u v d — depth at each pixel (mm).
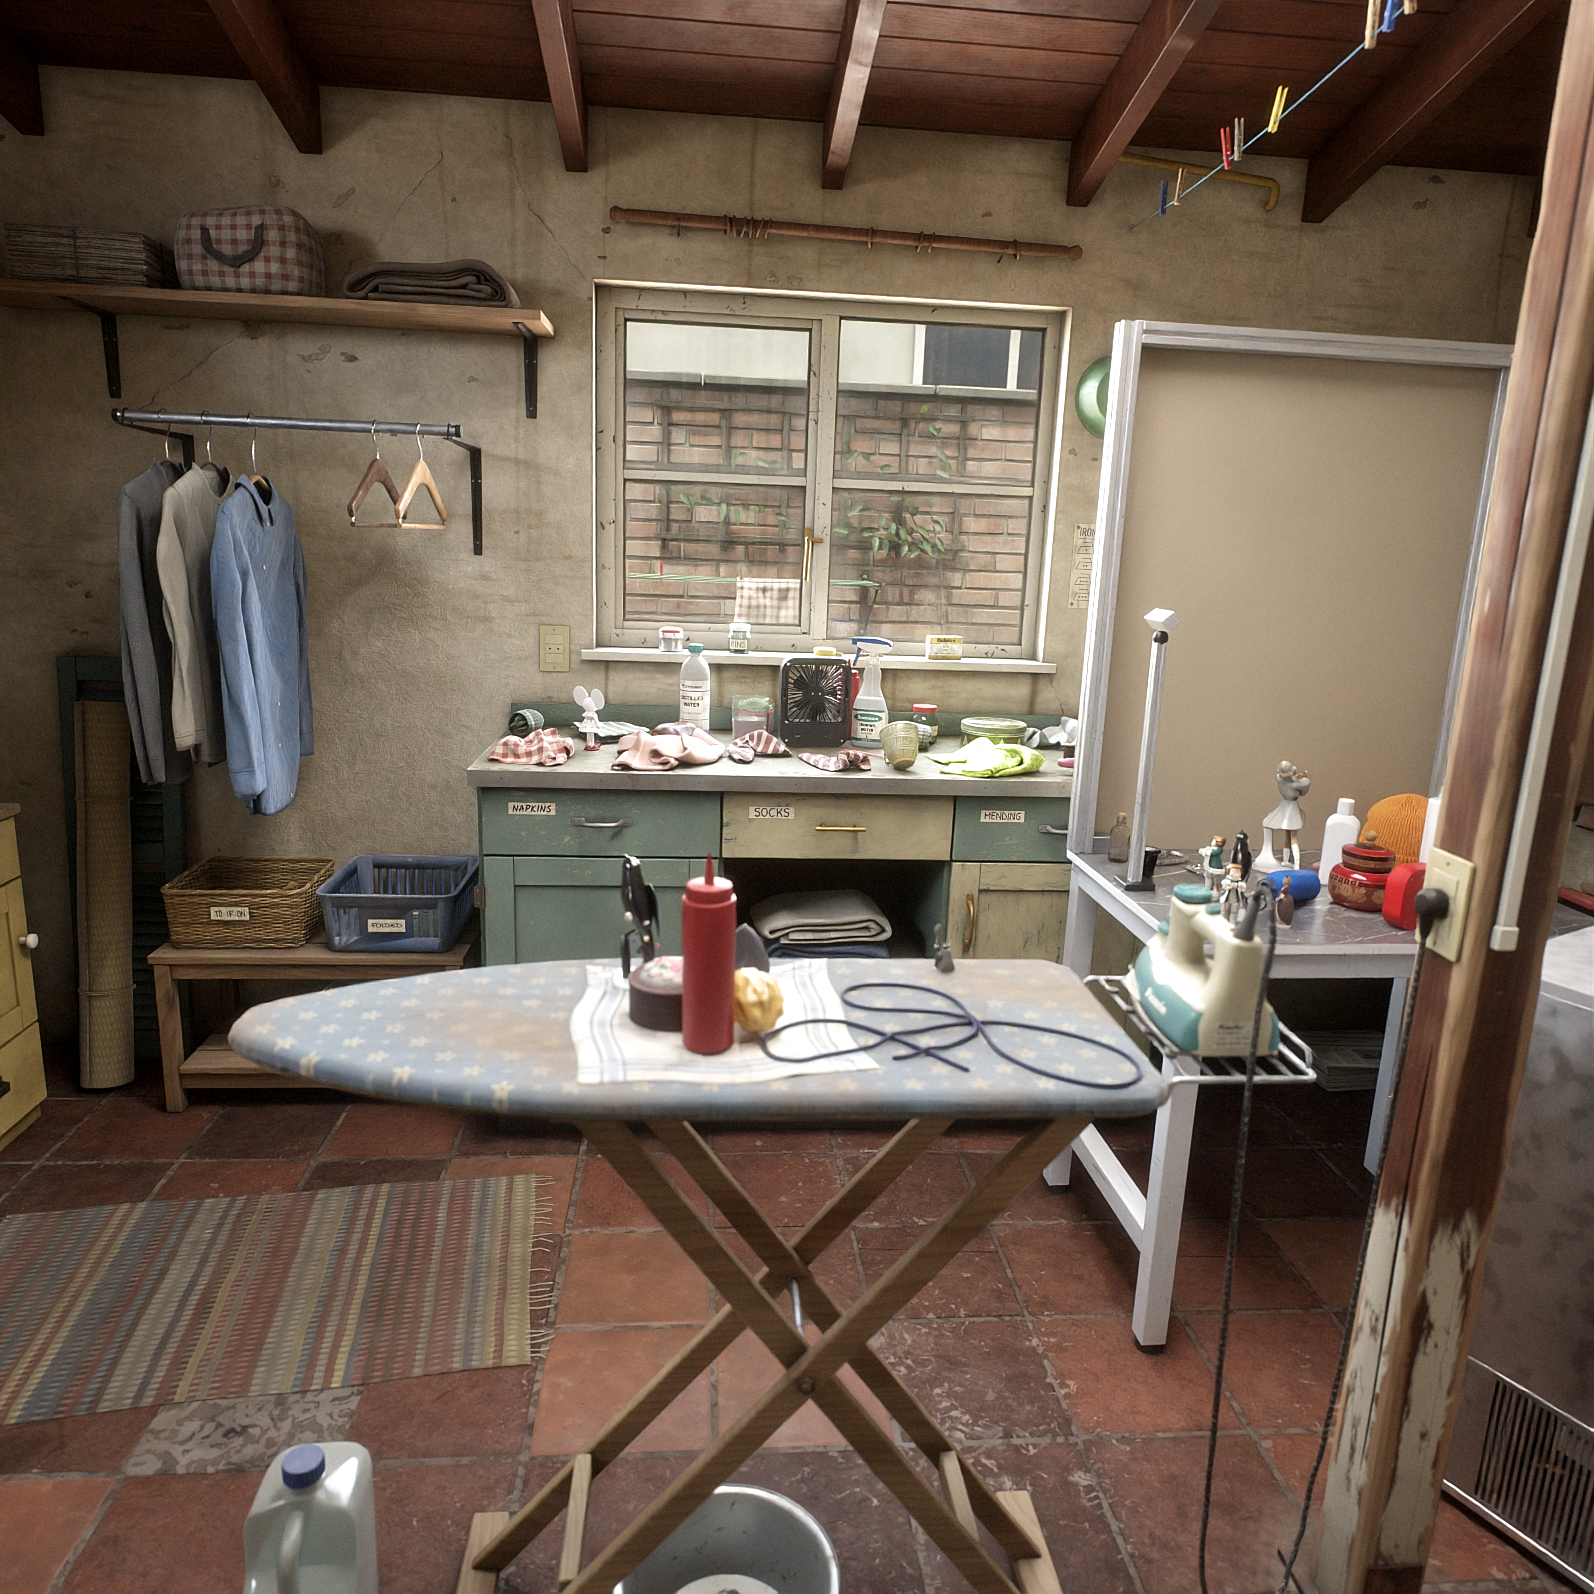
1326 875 2228
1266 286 2921
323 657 2921
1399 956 1929
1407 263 2939
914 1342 2064
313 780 2989
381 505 2851
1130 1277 2272
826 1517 1689
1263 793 2455
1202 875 2258
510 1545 1538
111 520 2803
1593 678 1238
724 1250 1257
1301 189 2875
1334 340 2213
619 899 2547
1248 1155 2750
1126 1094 1149
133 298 2495
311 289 2580
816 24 2397
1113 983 2701
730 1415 1876
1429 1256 1390
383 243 2718
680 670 3009
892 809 2549
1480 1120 1352
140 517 2349
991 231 2833
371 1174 2524
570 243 2754
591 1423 1848
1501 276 2968
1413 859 2283
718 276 2800
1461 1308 1412
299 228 2520
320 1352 1975
